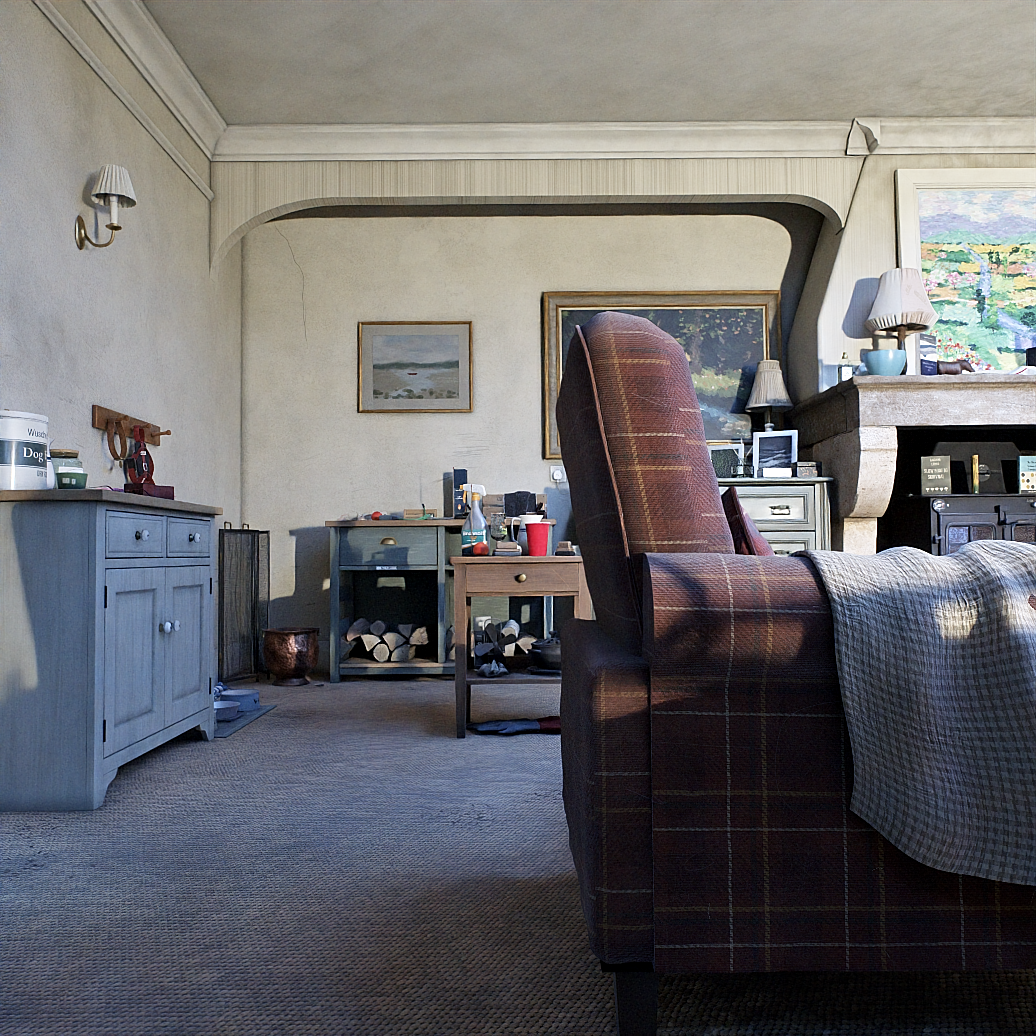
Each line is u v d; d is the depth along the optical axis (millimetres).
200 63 3898
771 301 5051
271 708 3797
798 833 1085
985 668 1051
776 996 1311
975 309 4475
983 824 1031
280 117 4384
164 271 3967
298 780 2595
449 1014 1268
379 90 4137
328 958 1448
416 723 3454
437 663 4566
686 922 1081
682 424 1175
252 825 2165
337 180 4565
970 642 1060
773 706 1092
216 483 4620
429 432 5047
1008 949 1082
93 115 3316
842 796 1087
